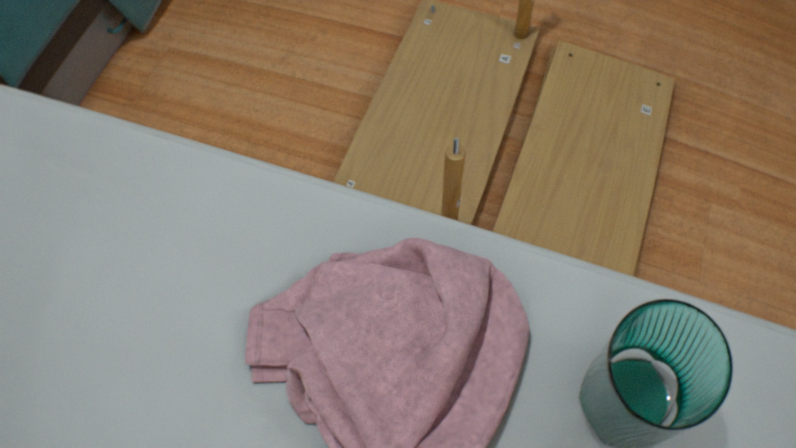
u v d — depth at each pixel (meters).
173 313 0.496
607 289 0.501
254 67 1.544
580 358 0.478
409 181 1.350
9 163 0.560
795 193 1.386
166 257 0.516
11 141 0.571
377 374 0.452
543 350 0.481
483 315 0.465
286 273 0.510
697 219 1.359
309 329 0.457
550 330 0.488
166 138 0.568
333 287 0.485
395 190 1.341
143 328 0.491
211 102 1.502
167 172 0.550
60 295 0.503
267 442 0.455
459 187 1.130
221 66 1.549
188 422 0.460
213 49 1.573
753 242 1.334
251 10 1.628
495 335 0.469
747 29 1.606
